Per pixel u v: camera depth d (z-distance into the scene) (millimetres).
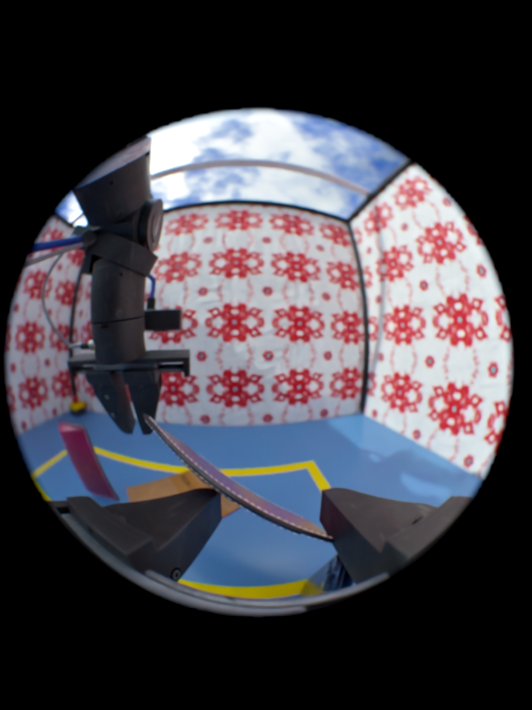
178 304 500
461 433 146
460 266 120
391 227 307
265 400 556
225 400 542
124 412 138
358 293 562
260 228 502
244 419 554
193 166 240
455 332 191
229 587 53
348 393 589
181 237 474
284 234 513
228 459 357
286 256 522
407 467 223
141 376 127
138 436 398
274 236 510
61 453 162
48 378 284
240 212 486
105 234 61
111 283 84
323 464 322
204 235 483
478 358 121
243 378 542
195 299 505
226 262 504
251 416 556
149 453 330
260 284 523
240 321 527
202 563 87
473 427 111
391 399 440
